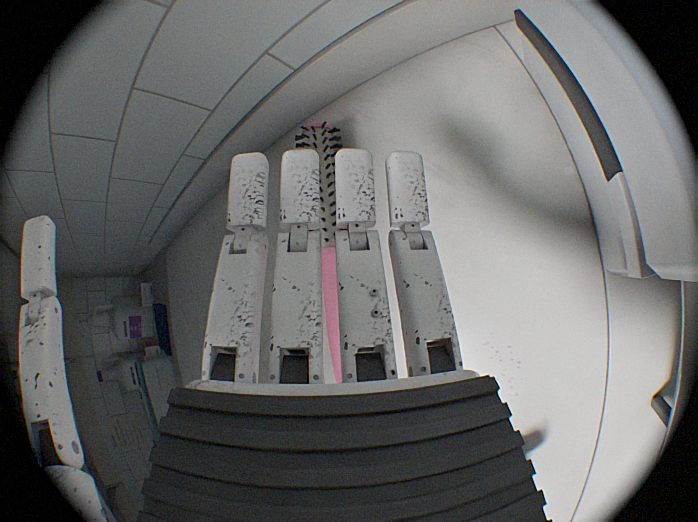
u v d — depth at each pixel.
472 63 0.157
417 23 0.146
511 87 0.142
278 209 0.301
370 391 0.050
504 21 0.128
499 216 0.159
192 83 0.176
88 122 0.150
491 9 0.118
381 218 0.217
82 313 0.717
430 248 0.082
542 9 0.051
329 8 0.133
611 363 0.104
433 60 0.178
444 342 0.071
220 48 0.148
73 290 0.699
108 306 0.689
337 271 0.079
